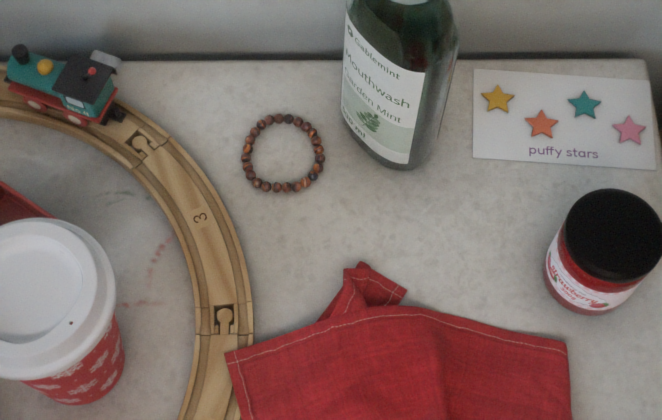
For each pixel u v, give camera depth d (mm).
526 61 803
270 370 681
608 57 847
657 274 727
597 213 658
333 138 769
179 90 784
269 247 730
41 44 814
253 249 729
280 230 735
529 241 736
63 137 765
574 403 685
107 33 801
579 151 767
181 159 749
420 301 714
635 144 771
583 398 687
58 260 571
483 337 702
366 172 757
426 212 744
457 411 674
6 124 769
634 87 793
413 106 664
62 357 550
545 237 737
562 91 790
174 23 791
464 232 738
